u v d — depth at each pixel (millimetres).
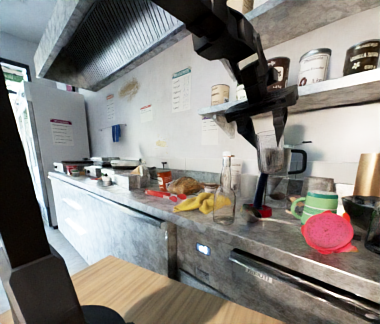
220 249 628
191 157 1460
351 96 687
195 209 742
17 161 108
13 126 105
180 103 1454
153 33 1391
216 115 1013
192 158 1398
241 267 524
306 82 726
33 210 117
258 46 322
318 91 646
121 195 980
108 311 211
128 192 1062
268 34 855
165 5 211
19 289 109
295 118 927
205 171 1331
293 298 435
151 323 286
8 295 106
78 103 2659
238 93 928
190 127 1421
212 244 650
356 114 774
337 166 807
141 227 884
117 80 2070
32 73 3449
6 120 103
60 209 2171
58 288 119
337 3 684
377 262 380
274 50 948
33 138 2363
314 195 538
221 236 539
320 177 776
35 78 3488
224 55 319
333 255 403
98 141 2691
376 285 320
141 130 1885
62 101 2521
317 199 532
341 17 752
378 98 710
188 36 1309
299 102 764
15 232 112
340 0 670
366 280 328
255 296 506
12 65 3440
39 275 117
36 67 1987
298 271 406
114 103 2195
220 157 1273
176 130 1532
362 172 654
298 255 402
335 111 818
